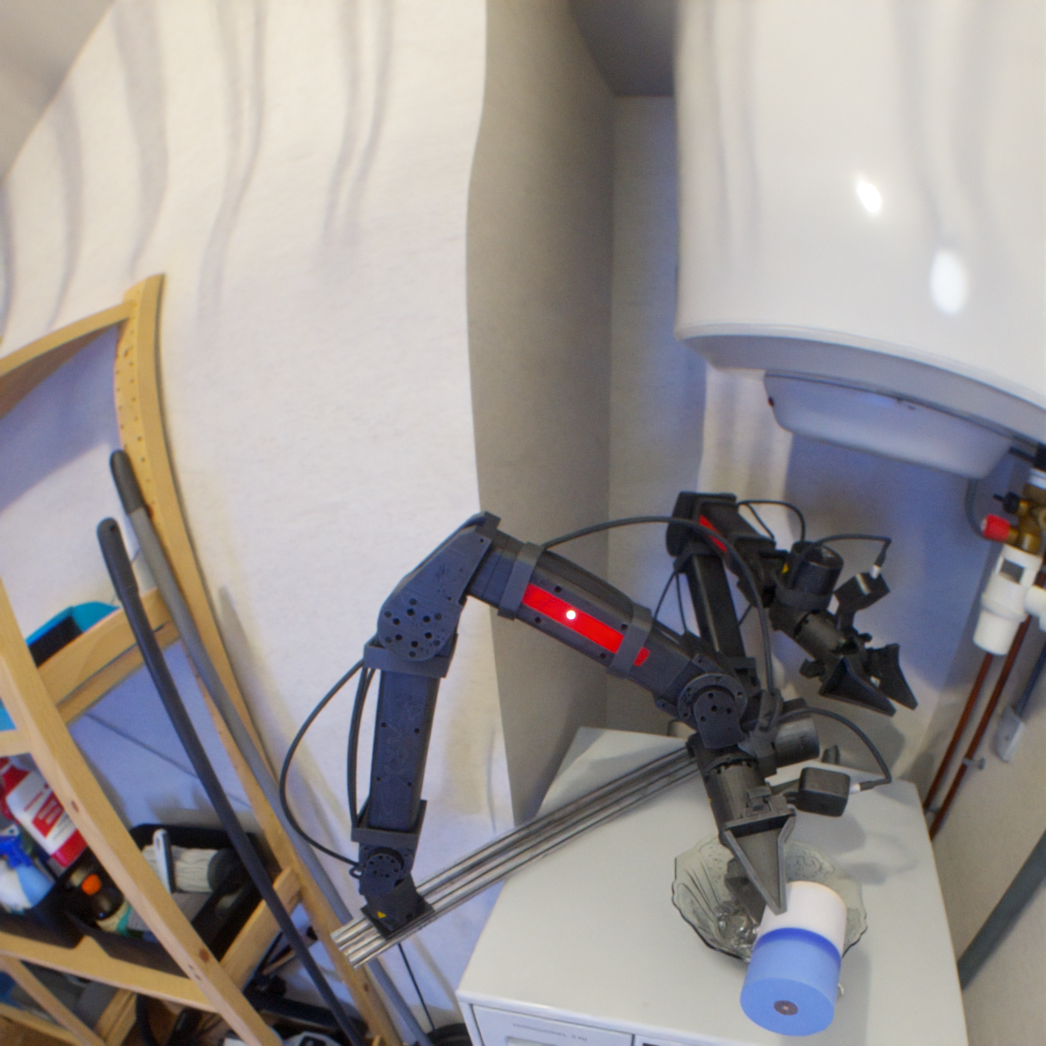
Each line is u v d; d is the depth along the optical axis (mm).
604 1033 671
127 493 385
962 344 196
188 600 539
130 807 944
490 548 357
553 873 774
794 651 1088
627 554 991
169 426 362
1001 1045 721
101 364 223
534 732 831
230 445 402
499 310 331
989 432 340
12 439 259
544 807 854
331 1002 1048
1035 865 608
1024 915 703
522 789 837
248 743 675
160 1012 1652
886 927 730
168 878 865
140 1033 1457
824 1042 632
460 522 489
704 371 658
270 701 711
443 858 921
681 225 213
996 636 485
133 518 413
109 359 222
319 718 728
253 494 460
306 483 453
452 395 372
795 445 744
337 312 275
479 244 228
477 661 628
